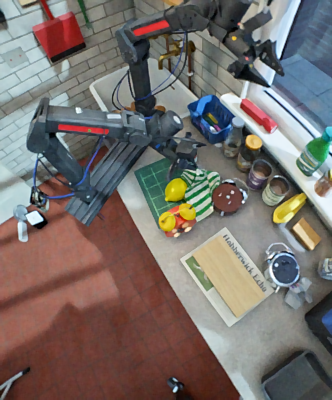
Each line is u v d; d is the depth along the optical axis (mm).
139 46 600
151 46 1330
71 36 1118
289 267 666
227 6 384
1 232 1846
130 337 1444
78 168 686
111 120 524
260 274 715
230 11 389
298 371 582
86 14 1100
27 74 1186
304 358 595
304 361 591
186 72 1147
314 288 684
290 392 562
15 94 1236
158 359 1369
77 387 1308
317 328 580
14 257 1738
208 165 912
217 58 846
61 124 473
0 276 1673
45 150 514
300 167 706
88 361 1378
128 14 1219
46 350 1417
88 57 1328
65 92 1447
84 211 826
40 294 1598
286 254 689
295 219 793
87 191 787
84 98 1583
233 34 431
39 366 1374
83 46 1219
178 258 773
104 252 1717
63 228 1821
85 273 1656
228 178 828
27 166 1760
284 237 770
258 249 762
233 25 421
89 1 1056
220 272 714
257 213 816
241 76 473
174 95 1286
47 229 1828
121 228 1788
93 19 1141
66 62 1271
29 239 1800
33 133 453
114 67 1503
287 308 668
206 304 702
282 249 753
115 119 531
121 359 1379
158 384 1295
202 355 1361
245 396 570
